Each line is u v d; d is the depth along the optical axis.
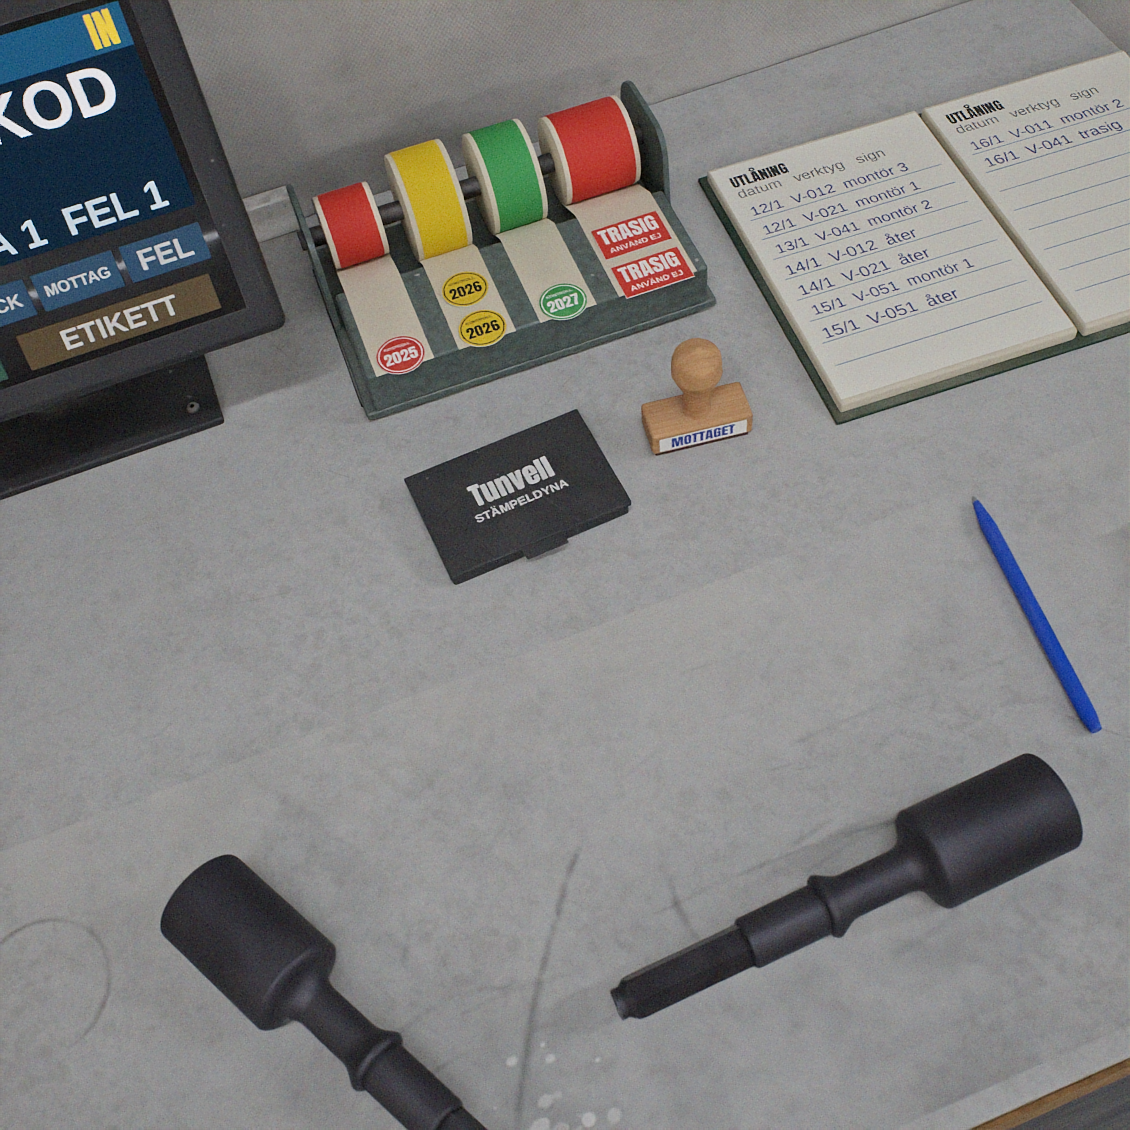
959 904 0.576
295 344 0.818
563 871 0.622
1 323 0.662
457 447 0.764
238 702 0.685
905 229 0.811
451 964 0.602
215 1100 0.579
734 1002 0.583
